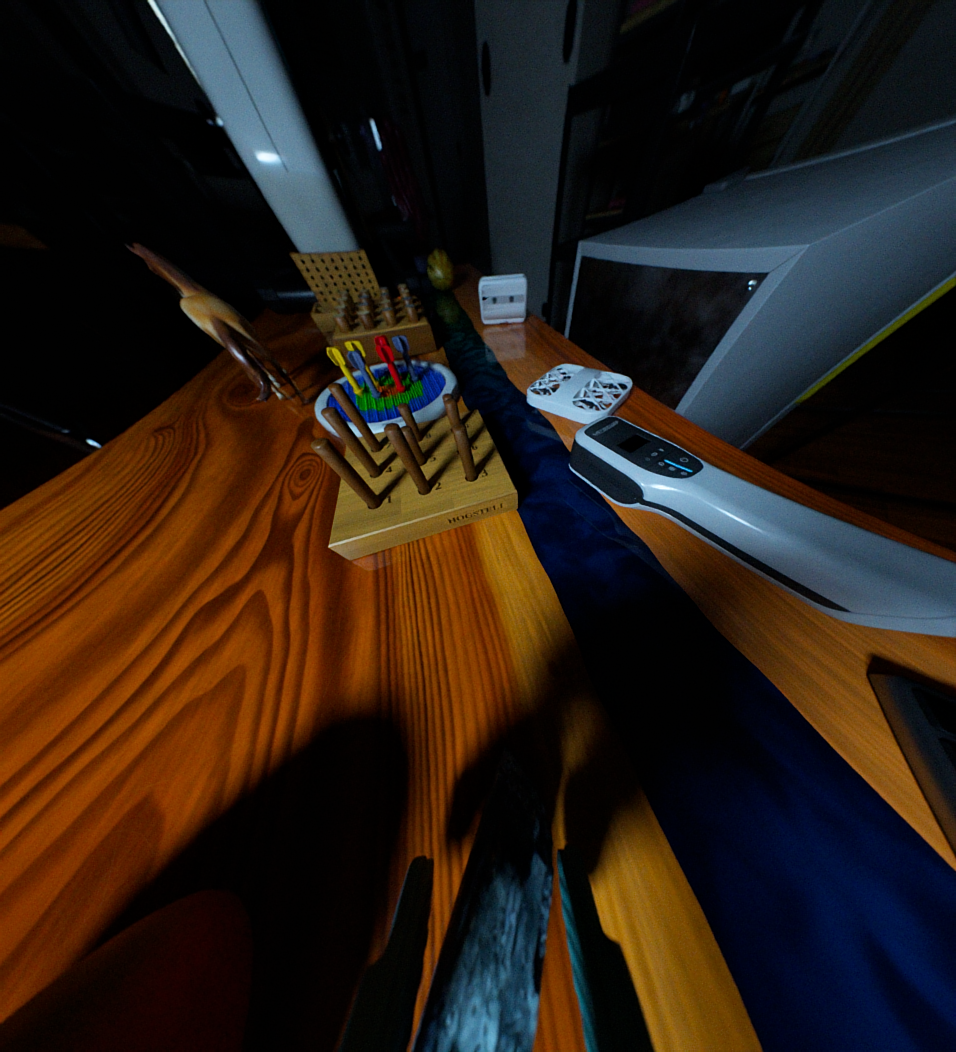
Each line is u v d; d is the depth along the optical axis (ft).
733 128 10.765
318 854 0.463
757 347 1.489
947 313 2.844
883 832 0.451
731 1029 0.383
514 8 5.616
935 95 9.712
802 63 9.527
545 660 0.568
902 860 0.441
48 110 4.819
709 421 1.933
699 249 1.411
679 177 9.233
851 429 4.273
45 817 0.552
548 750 0.488
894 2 9.372
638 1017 0.294
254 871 0.468
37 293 6.174
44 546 0.927
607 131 4.139
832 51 9.700
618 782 0.464
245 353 1.188
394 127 2.810
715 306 1.402
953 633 0.442
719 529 0.587
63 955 0.472
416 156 12.085
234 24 1.975
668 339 1.640
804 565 0.508
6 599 0.823
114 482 1.106
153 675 0.653
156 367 8.326
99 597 0.795
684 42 3.351
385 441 0.986
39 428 4.707
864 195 1.346
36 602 0.807
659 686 0.531
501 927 0.340
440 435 0.980
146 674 0.657
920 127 1.788
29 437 6.040
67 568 0.867
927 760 0.472
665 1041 0.380
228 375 1.743
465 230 15.462
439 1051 0.320
